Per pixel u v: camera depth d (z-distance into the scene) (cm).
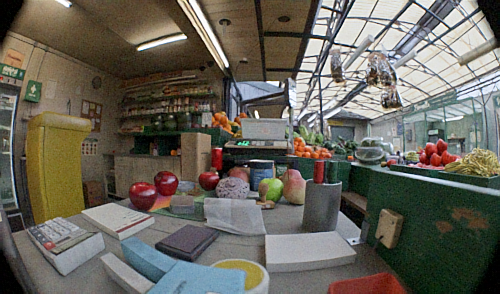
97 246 15.6
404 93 460.0
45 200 65.5
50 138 78.1
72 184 105.4
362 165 114.7
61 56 129.6
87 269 11.1
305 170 125.3
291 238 25.8
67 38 108.1
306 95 549.4
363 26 213.1
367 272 15.3
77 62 170.8
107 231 21.7
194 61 276.4
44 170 69.2
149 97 306.4
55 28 73.7
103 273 12.0
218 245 26.0
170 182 49.5
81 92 199.7
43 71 100.8
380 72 128.3
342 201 118.1
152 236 25.5
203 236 26.2
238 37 184.6
